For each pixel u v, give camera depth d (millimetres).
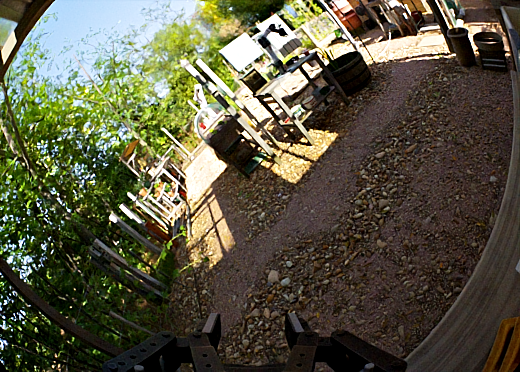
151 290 1928
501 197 511
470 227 620
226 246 2069
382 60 2422
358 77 2199
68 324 701
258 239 1822
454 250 640
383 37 3060
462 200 737
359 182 1455
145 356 62
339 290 996
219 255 2037
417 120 1338
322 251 1278
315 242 1377
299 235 1518
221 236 2274
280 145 2838
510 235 78
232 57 2303
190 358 85
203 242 2505
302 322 126
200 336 95
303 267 1304
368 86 2228
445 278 599
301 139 2555
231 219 2385
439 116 1176
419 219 910
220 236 2289
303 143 2466
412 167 1148
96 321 1116
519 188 84
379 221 1111
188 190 4641
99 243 1731
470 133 861
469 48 915
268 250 1628
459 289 496
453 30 1019
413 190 1050
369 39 3562
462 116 970
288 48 2501
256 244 1767
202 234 2674
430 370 68
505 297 51
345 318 844
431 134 1149
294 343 103
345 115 2194
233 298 1473
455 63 1255
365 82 2241
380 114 1745
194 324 1532
